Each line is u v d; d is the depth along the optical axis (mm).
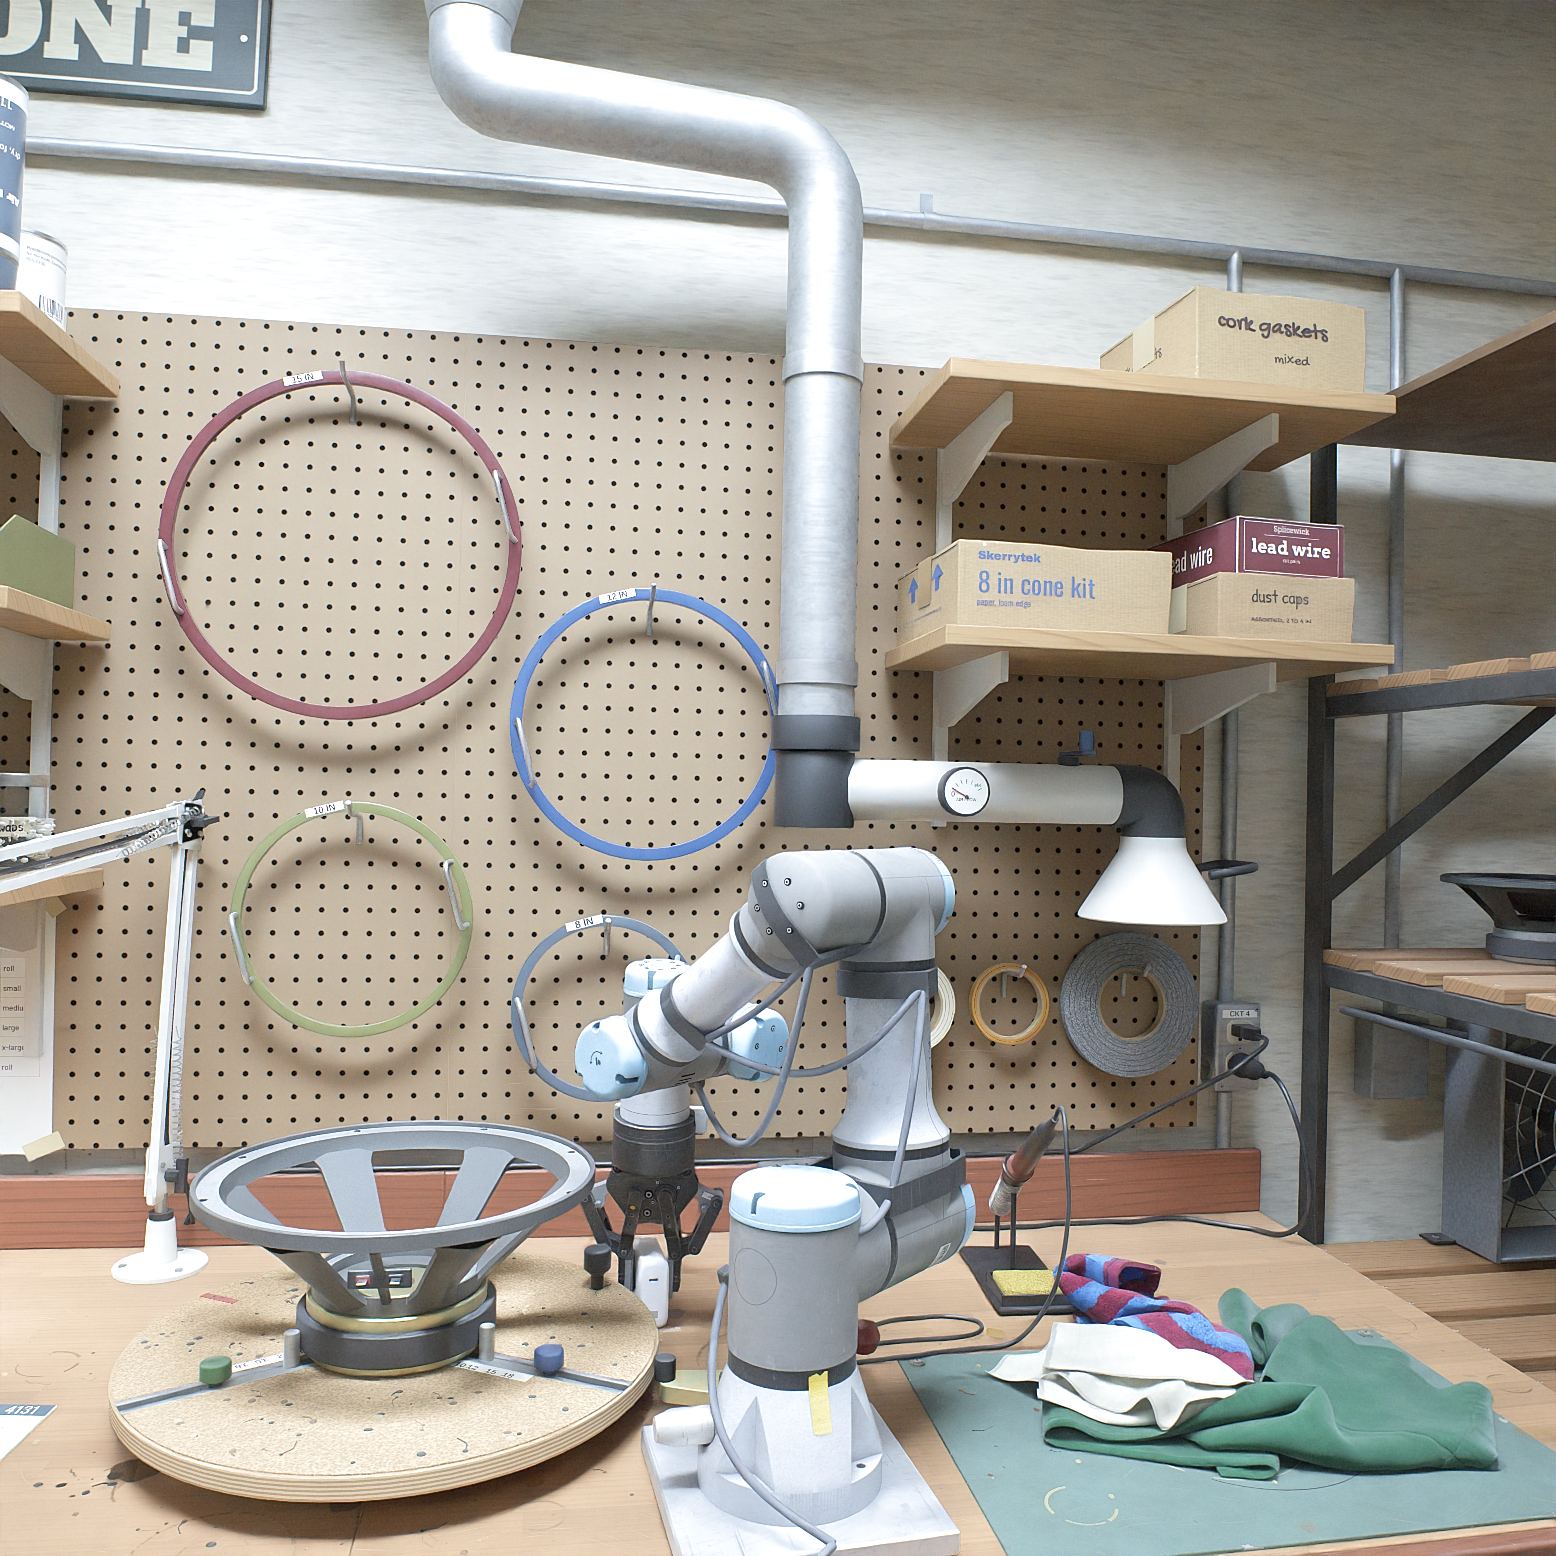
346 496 1376
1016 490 1499
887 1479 864
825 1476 811
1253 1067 1468
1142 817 1360
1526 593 1635
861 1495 825
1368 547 1599
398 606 1384
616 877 1419
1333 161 1597
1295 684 1580
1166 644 1249
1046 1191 1473
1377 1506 864
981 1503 866
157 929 1341
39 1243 1297
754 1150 1465
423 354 1391
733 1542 786
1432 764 1610
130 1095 1334
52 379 1265
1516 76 1643
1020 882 1495
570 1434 877
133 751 1338
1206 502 1538
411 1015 1349
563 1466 909
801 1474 808
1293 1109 1397
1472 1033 1501
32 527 1176
